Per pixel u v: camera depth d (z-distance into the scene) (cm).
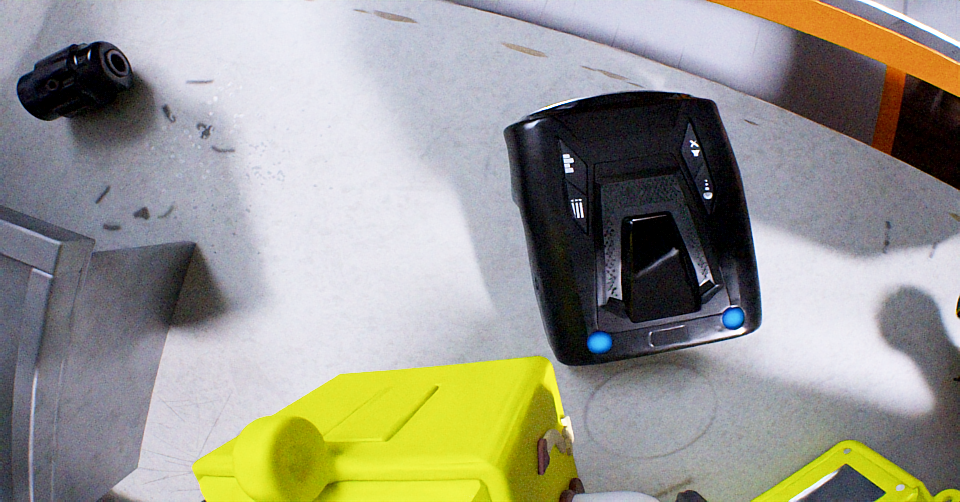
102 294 14.7
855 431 20.8
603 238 16.9
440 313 20.1
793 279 19.9
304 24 18.7
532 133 16.4
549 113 16.5
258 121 19.2
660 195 16.7
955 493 14.9
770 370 20.4
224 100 19.1
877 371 20.4
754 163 19.3
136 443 20.5
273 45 18.8
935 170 90.3
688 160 16.3
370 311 20.2
